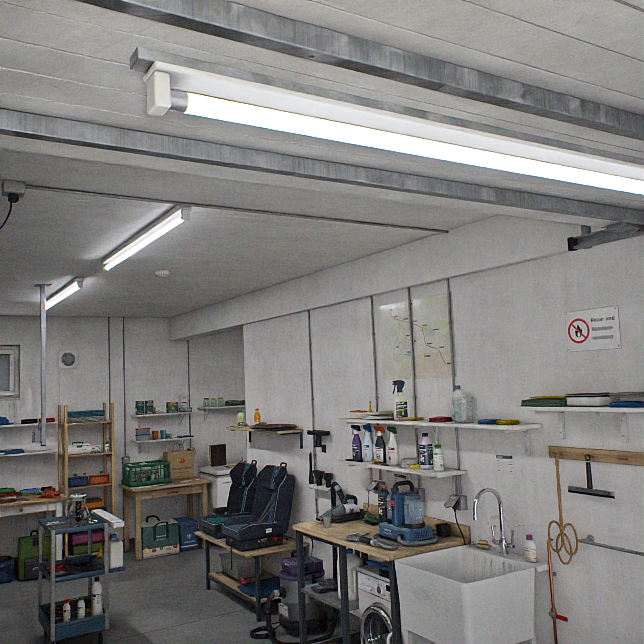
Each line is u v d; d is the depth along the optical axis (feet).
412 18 3.723
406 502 13.141
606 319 10.541
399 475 14.900
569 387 11.123
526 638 10.973
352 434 15.783
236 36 3.538
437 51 4.107
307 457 18.335
